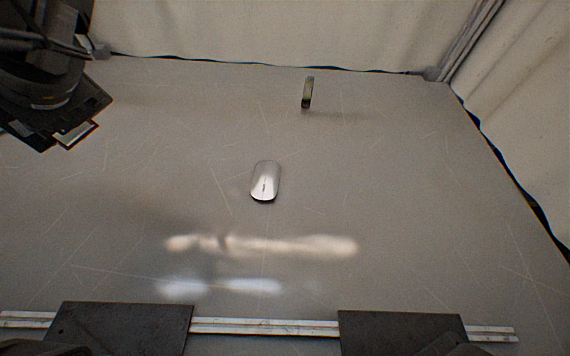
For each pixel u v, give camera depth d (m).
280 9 0.660
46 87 0.175
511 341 0.343
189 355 0.328
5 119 0.235
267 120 0.630
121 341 0.313
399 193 0.512
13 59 0.156
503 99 0.605
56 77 0.175
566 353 0.354
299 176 0.524
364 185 0.519
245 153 0.556
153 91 0.677
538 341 0.362
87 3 0.191
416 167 0.559
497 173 0.562
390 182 0.528
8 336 0.330
